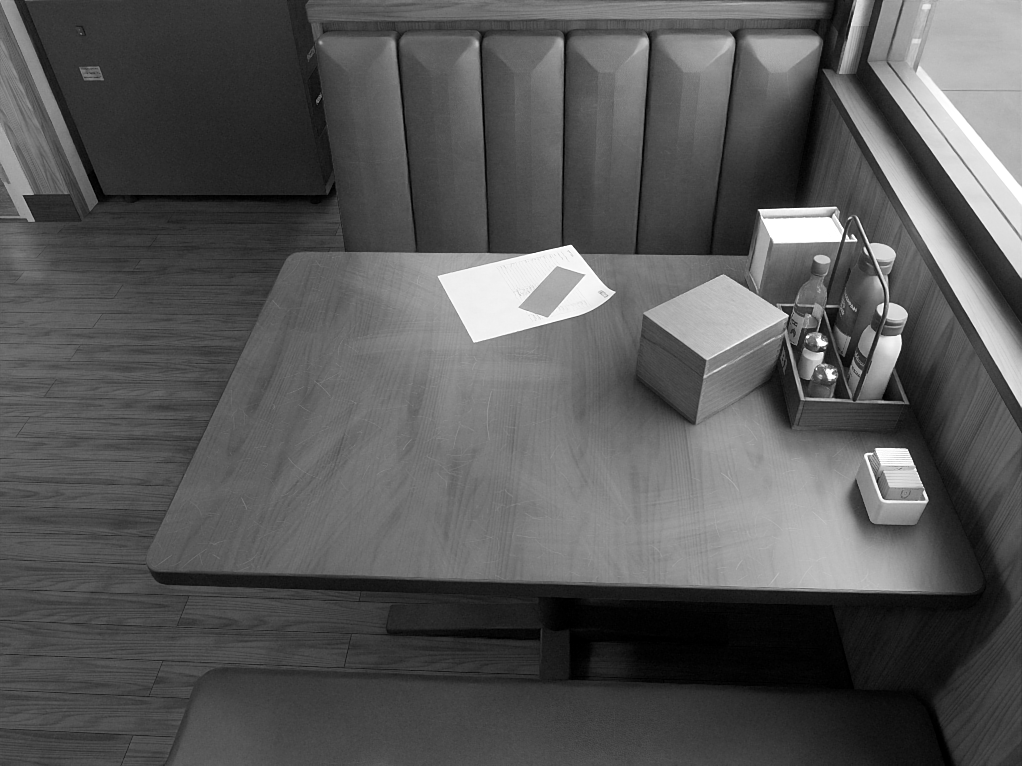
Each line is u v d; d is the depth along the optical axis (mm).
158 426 2314
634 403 1266
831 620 1685
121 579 1931
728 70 1751
